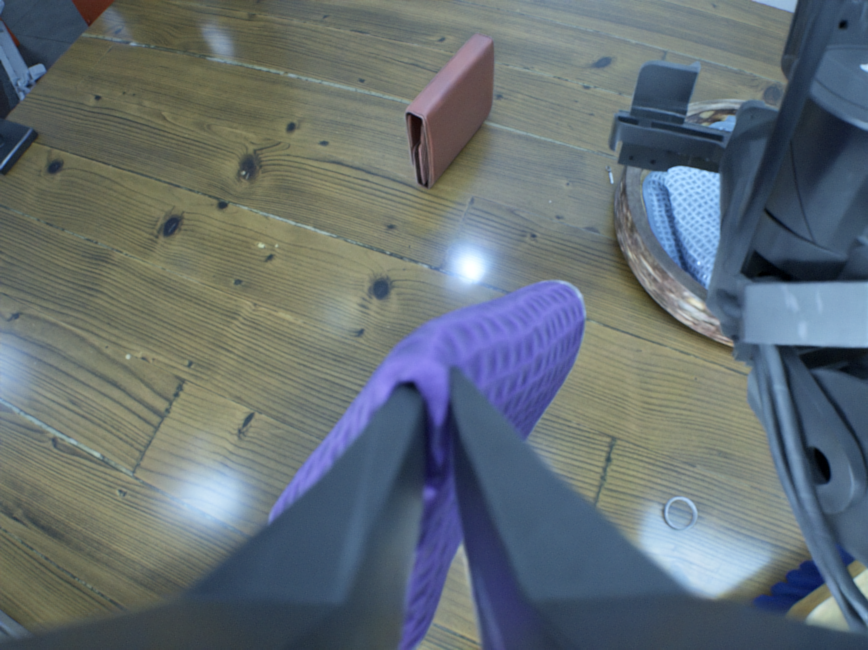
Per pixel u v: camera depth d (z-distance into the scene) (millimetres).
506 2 567
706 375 385
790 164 152
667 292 378
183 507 373
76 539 368
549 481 65
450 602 337
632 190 398
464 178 471
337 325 422
